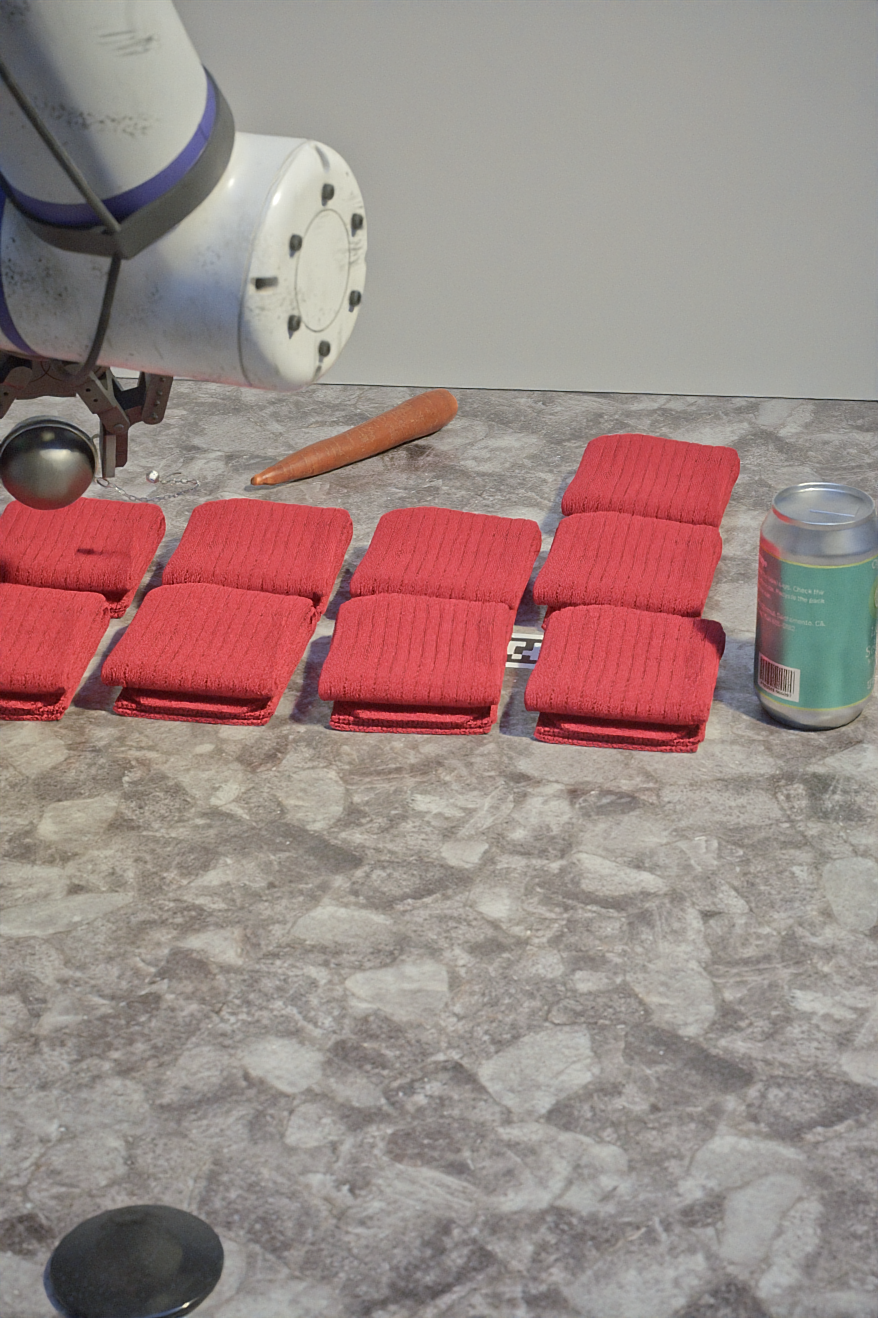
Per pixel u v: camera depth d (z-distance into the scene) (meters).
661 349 1.753
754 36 1.644
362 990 1.135
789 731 1.339
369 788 1.294
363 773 1.308
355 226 1.009
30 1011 1.126
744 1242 0.980
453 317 1.762
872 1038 1.096
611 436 1.605
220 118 0.946
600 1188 1.011
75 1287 0.956
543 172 1.705
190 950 1.166
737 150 1.681
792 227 1.700
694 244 1.715
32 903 1.204
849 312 1.723
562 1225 0.991
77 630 1.388
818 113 1.662
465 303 1.756
